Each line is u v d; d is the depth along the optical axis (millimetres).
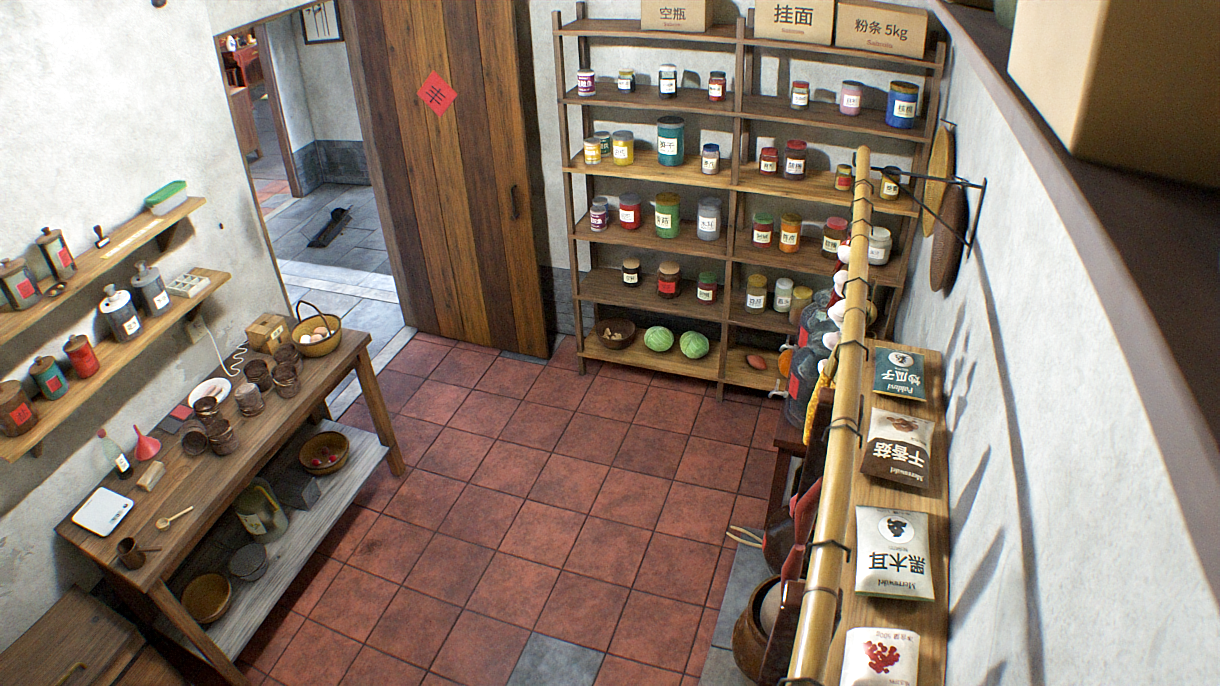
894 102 2403
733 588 2480
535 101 3185
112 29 1751
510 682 2283
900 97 2374
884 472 1483
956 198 1765
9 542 1690
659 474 3103
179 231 2255
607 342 3554
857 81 2535
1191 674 417
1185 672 424
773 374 3404
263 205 5843
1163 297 202
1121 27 262
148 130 2004
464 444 3288
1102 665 553
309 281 4621
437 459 3208
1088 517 691
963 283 1718
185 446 2097
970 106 1834
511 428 3374
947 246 1961
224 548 2499
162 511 1899
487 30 2752
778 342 3560
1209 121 269
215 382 2422
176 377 2357
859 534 1356
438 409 3500
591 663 2347
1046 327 985
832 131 2812
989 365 1323
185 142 2185
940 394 1745
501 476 3115
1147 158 293
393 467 3083
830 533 713
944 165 2008
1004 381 1190
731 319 3173
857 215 1340
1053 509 814
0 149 1515
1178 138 280
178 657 2257
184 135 2172
